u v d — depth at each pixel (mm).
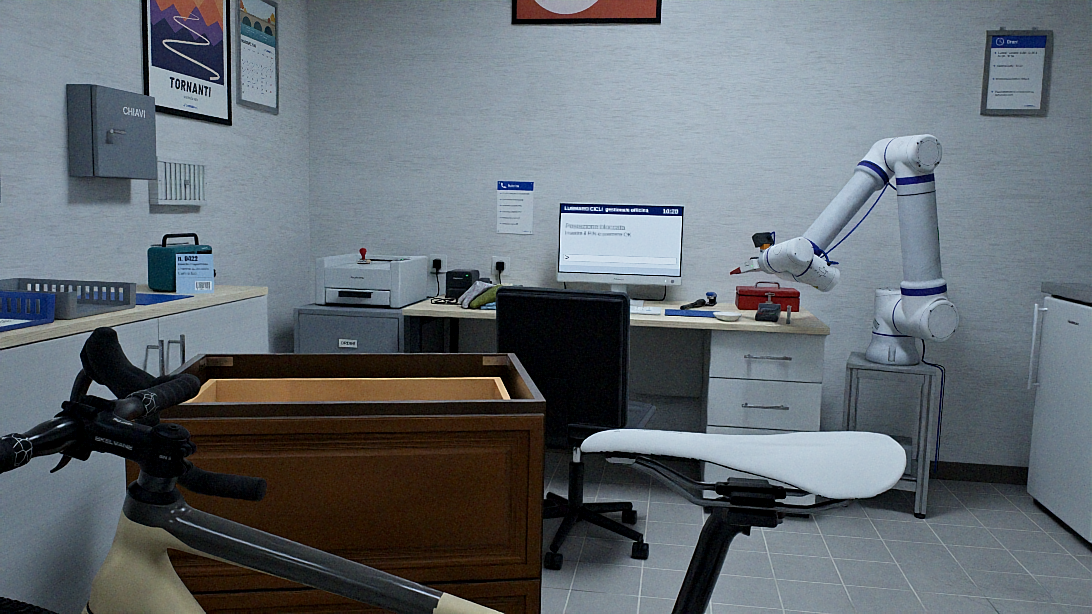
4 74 2195
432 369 2111
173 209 2956
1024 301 3607
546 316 2602
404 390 2025
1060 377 3188
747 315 3354
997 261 3607
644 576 2664
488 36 3832
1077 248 3554
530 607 1648
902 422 3736
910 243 3095
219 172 3242
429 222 3965
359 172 3990
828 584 2640
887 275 3680
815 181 3685
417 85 3905
